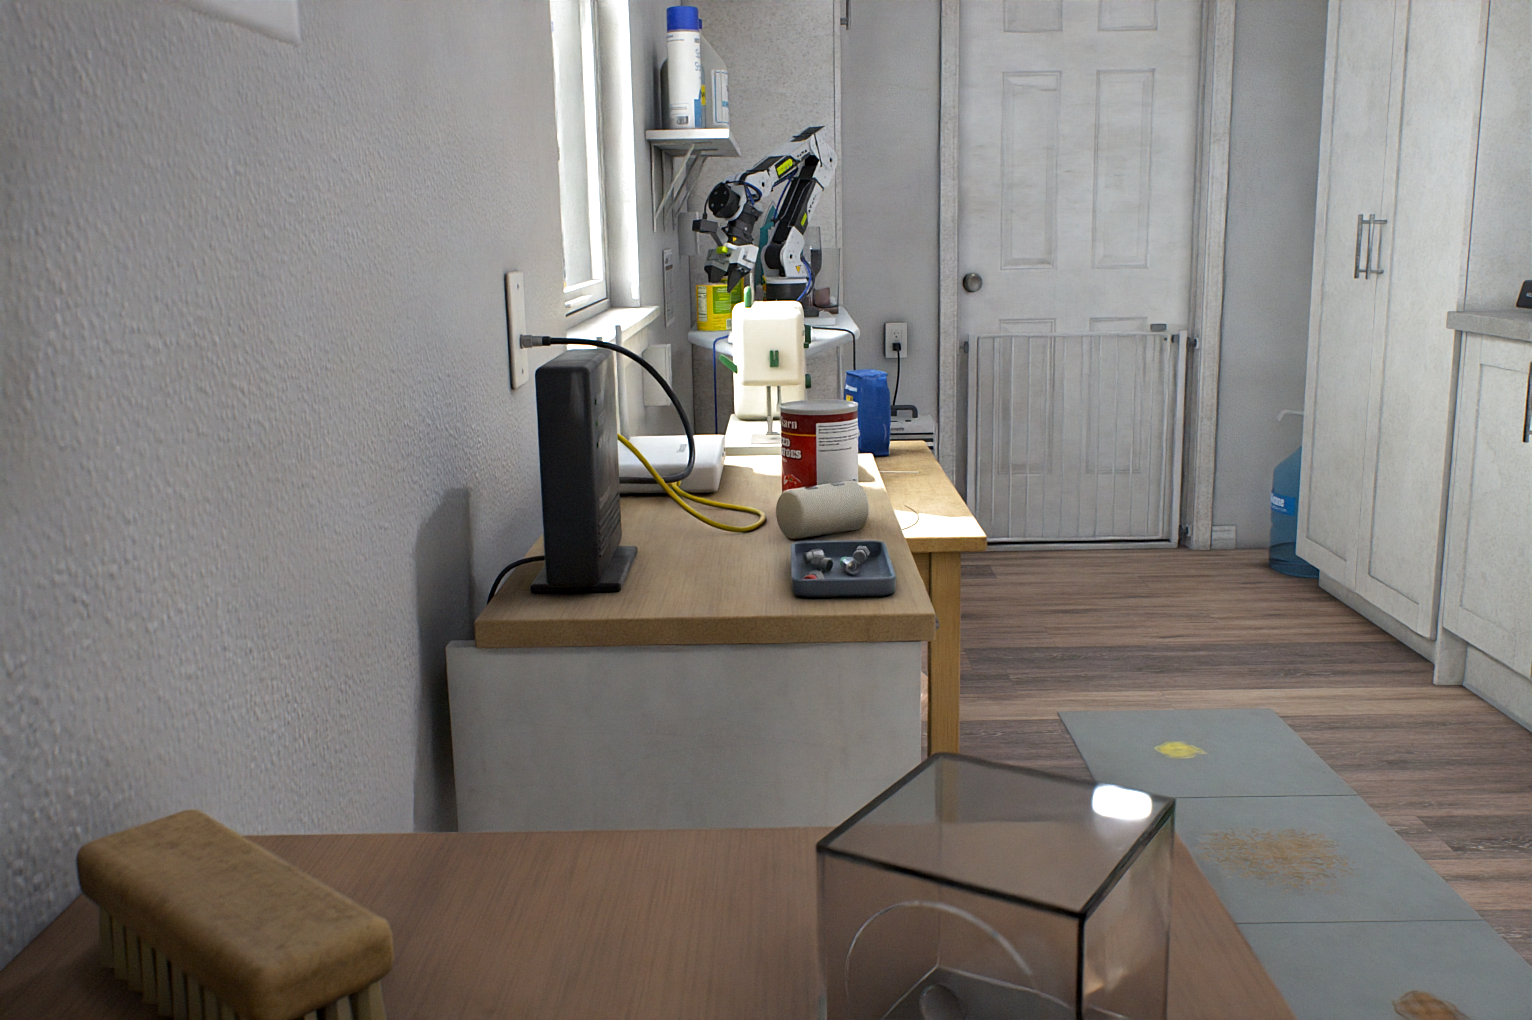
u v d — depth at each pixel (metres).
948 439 4.692
